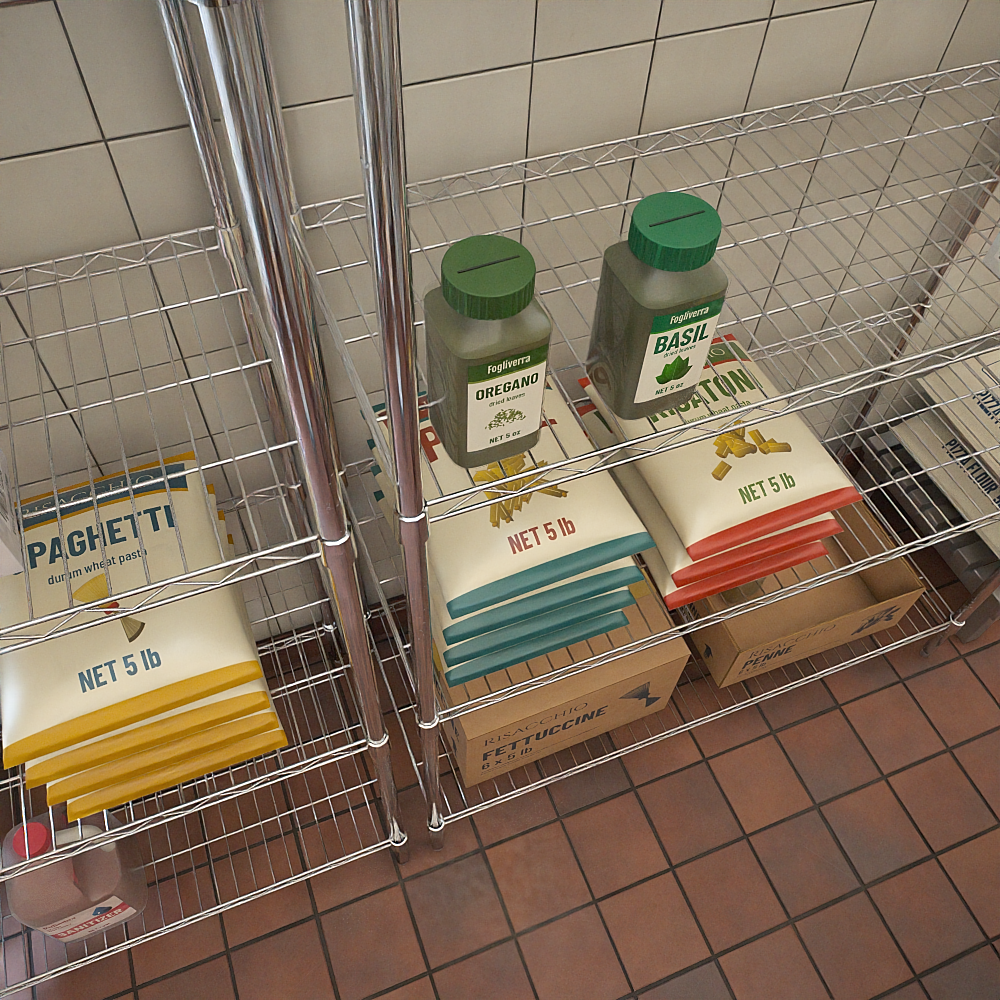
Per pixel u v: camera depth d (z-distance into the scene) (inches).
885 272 62.23
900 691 74.29
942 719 72.98
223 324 44.39
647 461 46.81
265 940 62.13
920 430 75.77
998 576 65.20
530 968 61.62
